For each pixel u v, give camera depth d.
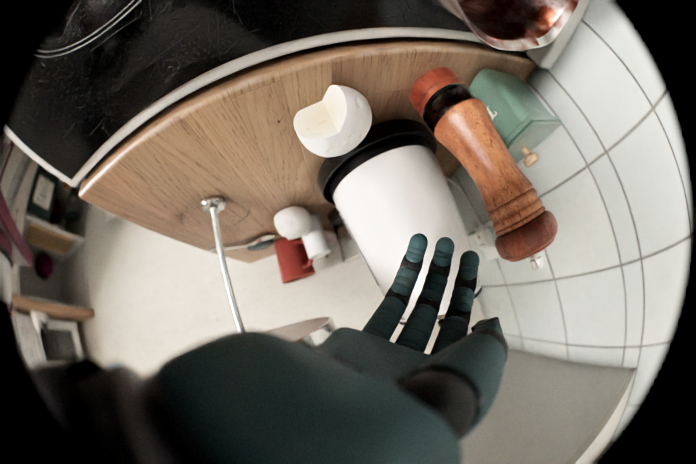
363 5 0.095
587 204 0.167
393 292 0.134
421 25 0.117
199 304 0.536
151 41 0.060
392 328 0.110
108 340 0.454
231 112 0.140
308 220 0.344
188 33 0.071
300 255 0.456
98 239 0.595
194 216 0.247
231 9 0.071
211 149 0.164
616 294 0.113
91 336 0.440
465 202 0.483
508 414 0.196
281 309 0.539
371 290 0.554
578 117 0.139
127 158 0.117
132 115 0.094
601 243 0.148
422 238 0.138
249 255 0.498
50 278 0.369
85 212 0.623
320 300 0.547
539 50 0.125
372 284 0.559
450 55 0.147
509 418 0.185
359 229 0.246
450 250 0.134
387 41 0.137
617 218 0.114
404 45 0.136
